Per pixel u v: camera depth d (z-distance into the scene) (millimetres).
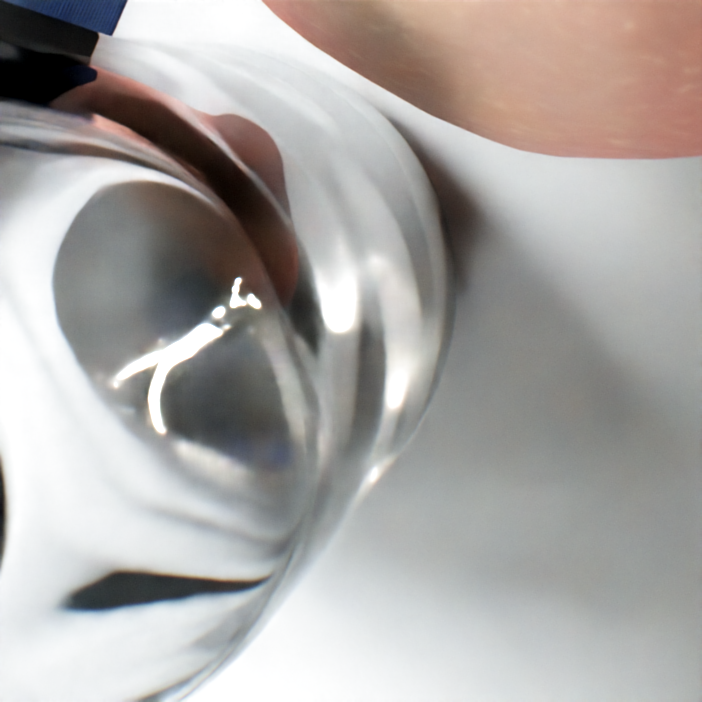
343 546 153
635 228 148
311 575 154
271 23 155
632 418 147
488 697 150
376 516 153
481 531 150
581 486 148
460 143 151
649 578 147
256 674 155
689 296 146
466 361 151
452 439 151
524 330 150
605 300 148
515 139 106
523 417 150
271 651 155
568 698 148
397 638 152
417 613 152
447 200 151
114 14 94
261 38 156
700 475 146
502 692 150
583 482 148
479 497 150
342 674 153
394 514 152
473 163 151
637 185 148
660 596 146
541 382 149
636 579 147
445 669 151
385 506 152
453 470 151
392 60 100
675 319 147
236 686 155
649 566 147
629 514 147
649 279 147
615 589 147
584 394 148
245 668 155
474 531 150
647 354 147
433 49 96
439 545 151
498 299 150
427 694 151
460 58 95
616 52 91
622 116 97
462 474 151
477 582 150
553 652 149
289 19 109
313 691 154
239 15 156
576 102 96
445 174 152
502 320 150
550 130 101
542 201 149
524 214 150
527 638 149
